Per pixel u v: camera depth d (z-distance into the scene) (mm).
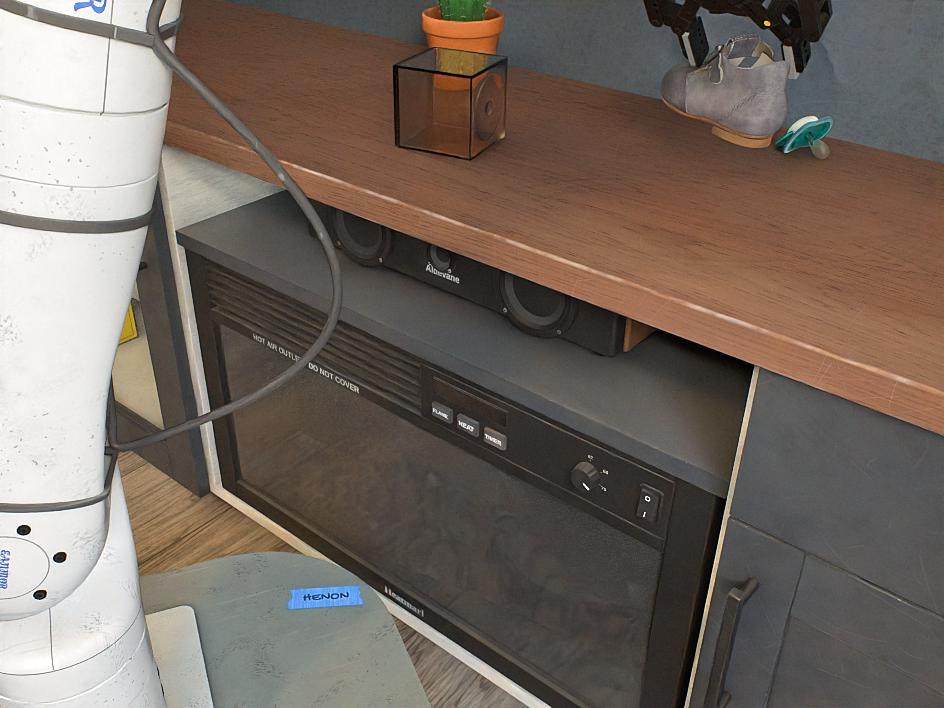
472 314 924
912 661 643
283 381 474
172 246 1099
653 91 1160
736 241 710
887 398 561
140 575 1257
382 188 791
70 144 361
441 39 1006
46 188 366
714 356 863
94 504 455
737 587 718
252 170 880
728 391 814
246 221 1107
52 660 508
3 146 355
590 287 674
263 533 1329
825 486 632
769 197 786
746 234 722
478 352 863
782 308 621
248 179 1142
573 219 742
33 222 368
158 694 588
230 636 789
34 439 420
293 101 997
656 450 744
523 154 867
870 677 681
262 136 900
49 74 346
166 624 787
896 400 558
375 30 1418
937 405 543
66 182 367
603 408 789
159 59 374
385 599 1109
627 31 1150
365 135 907
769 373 624
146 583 839
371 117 954
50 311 394
